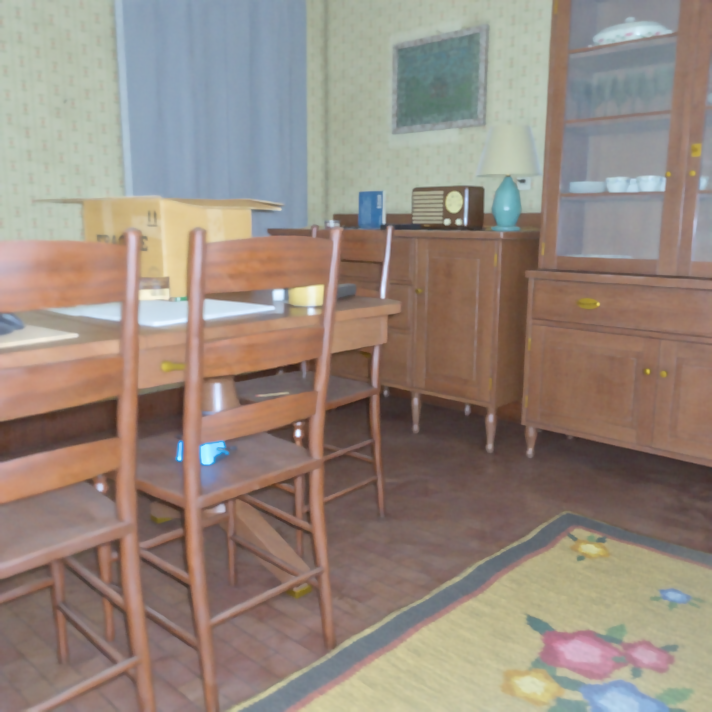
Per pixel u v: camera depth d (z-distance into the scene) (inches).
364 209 139.94
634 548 81.49
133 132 121.14
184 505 51.80
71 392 41.91
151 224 72.03
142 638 49.01
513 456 114.62
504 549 80.92
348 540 84.25
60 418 120.88
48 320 55.38
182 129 127.34
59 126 114.96
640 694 56.51
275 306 64.98
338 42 151.99
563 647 62.71
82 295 40.88
